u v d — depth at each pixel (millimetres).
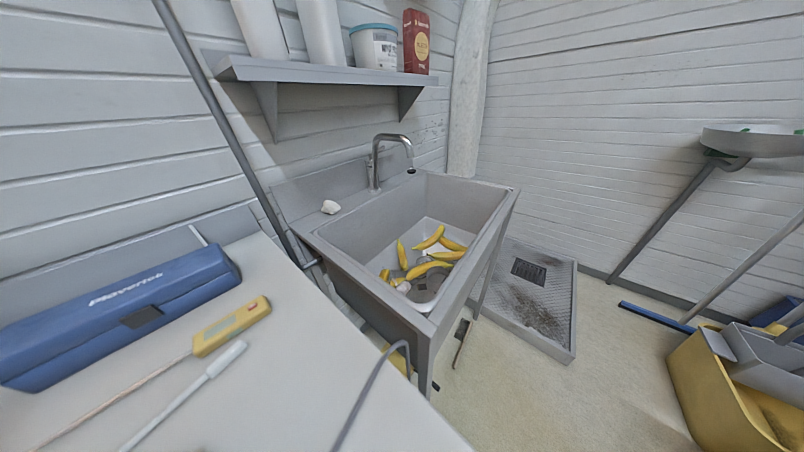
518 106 1177
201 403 197
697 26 722
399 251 718
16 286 257
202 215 404
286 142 484
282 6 399
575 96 1004
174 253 366
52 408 199
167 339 255
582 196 1173
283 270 353
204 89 321
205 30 332
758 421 726
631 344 968
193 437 176
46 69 244
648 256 1104
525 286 1209
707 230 924
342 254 410
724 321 1021
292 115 476
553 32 954
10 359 191
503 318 1032
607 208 1125
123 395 206
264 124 437
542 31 976
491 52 1142
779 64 662
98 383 216
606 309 1129
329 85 523
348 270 370
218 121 347
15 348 196
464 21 882
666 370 873
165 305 264
